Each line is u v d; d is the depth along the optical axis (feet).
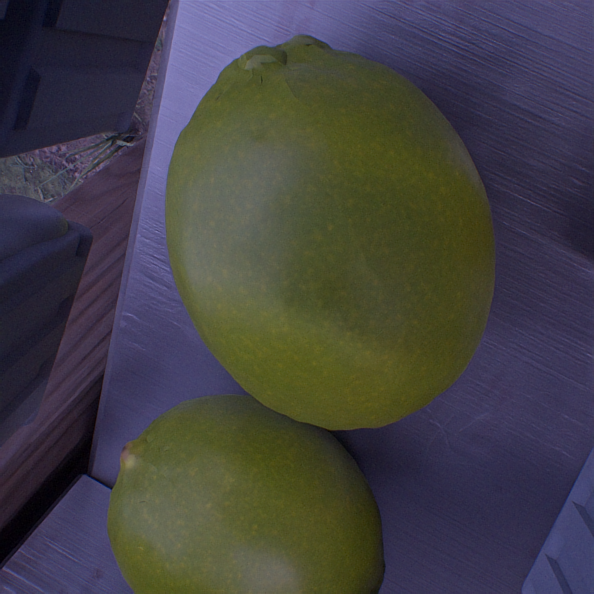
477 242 0.483
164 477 0.654
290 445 0.671
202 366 0.802
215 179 0.455
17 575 0.862
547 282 0.609
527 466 0.706
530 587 0.269
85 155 4.733
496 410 0.688
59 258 0.229
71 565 0.884
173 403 0.847
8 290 0.194
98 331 1.067
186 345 0.795
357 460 0.784
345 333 0.449
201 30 0.615
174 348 0.804
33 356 0.230
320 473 0.668
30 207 0.232
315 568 0.641
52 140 0.185
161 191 0.710
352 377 0.464
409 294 0.449
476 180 0.493
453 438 0.723
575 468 0.687
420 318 0.457
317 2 0.569
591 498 0.256
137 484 0.665
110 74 0.202
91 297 1.106
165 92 0.656
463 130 0.575
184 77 0.642
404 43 0.560
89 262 1.152
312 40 0.493
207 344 0.514
